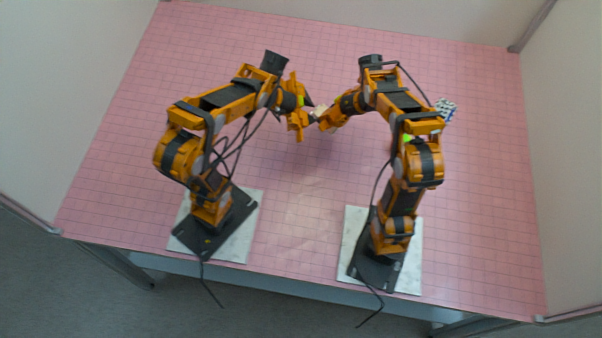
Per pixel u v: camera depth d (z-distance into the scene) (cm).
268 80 88.8
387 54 140.0
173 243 105.8
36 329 165.5
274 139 122.6
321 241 108.2
